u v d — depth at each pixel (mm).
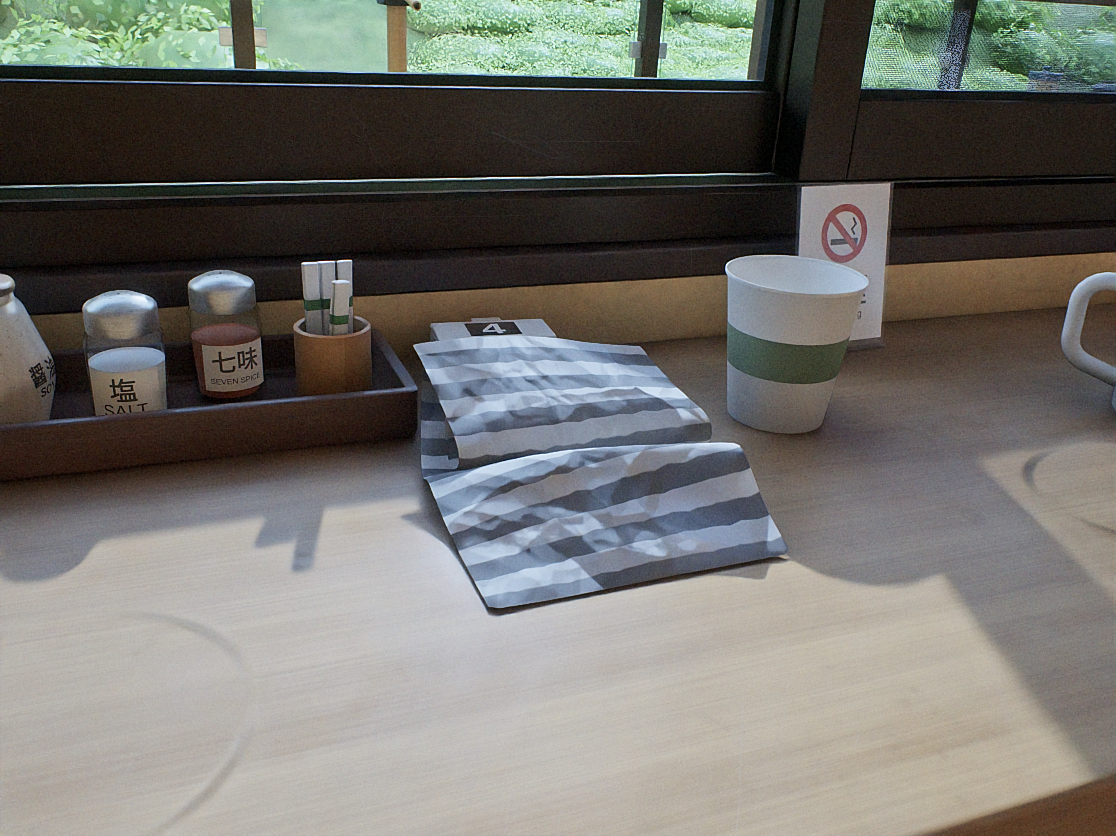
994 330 709
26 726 297
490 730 306
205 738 297
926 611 379
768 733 312
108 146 547
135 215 527
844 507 452
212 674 323
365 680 325
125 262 534
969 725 320
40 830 262
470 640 347
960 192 724
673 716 317
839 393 581
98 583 366
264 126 573
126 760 287
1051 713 328
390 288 573
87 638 337
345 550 396
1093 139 762
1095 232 762
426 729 305
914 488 473
